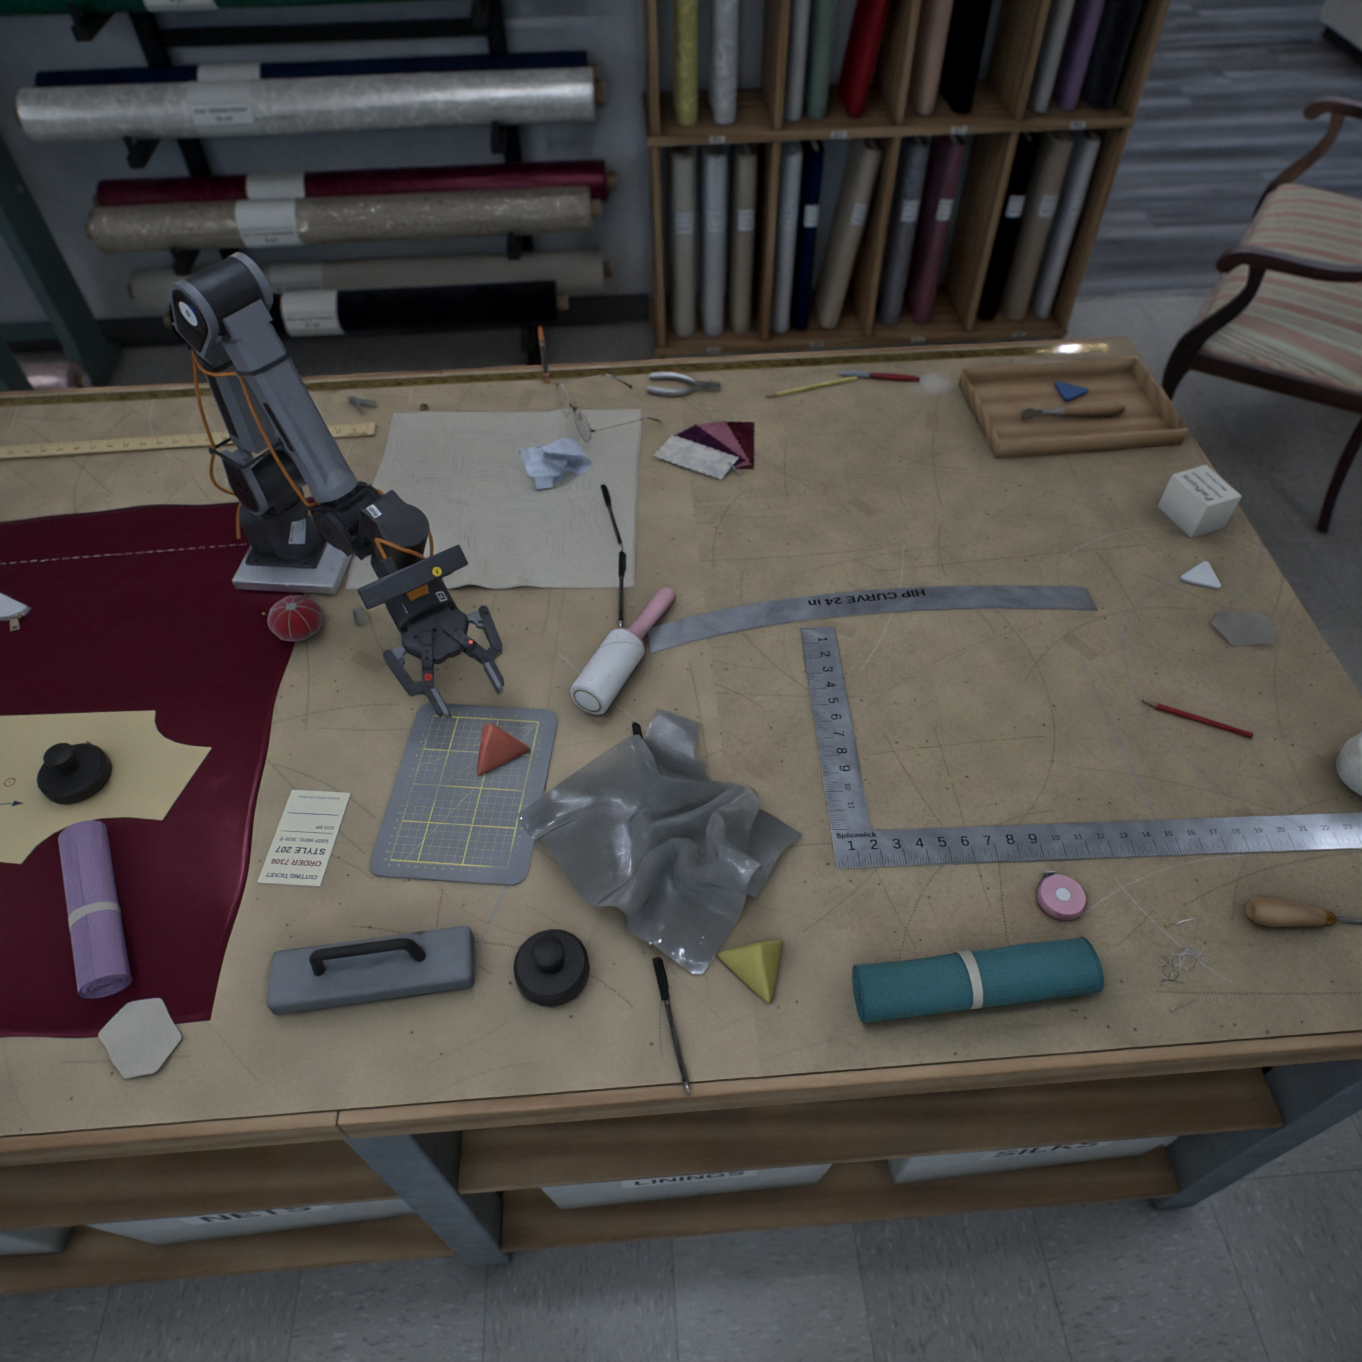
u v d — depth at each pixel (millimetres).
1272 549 2691
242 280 1048
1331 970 1011
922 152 2808
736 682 1259
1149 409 1607
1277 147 4266
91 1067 963
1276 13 5302
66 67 2733
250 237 2744
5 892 1083
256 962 1029
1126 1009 988
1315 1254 1634
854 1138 1297
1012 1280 1616
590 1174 1274
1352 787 1130
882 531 1434
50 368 3019
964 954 982
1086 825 1119
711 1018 987
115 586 1379
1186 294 3517
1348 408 2482
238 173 2978
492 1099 941
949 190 2894
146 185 2822
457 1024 986
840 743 1194
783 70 2569
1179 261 3665
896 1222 1671
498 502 1482
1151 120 4454
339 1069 959
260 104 2510
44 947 1042
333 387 1674
